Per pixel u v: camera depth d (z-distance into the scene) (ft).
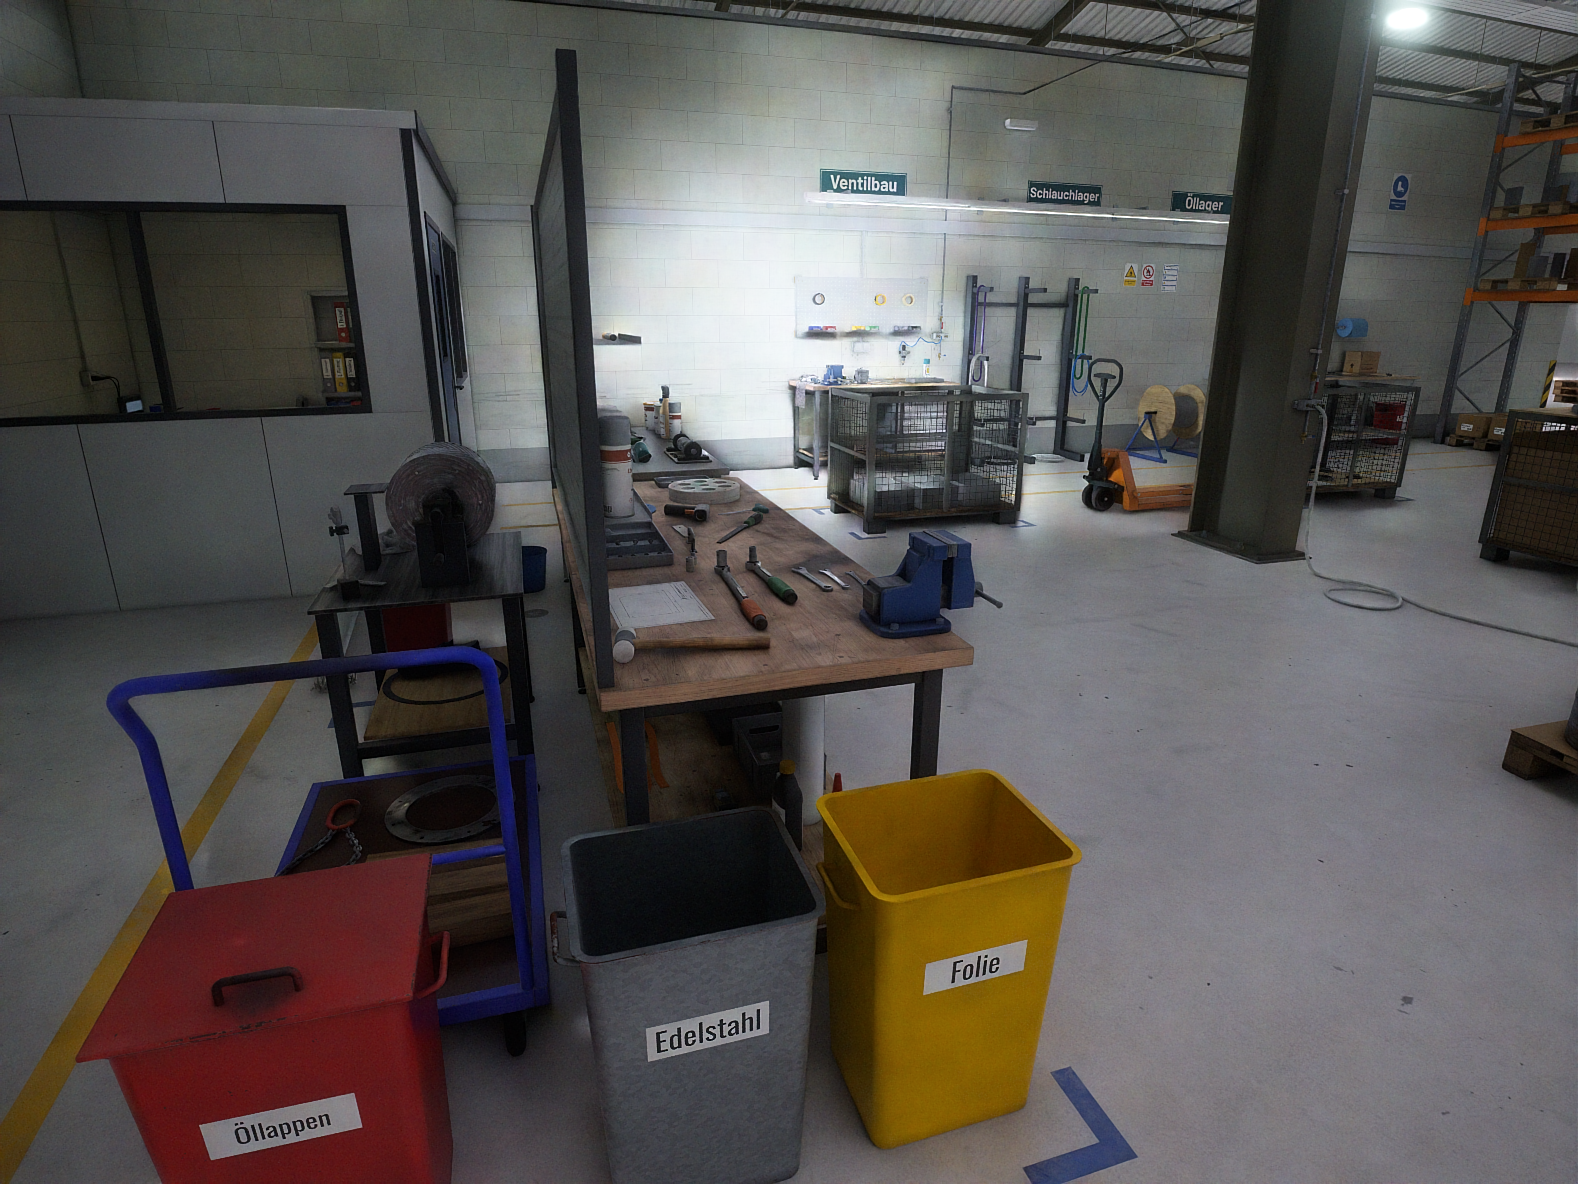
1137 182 29.561
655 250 25.550
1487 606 15.204
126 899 7.436
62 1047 5.879
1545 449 16.874
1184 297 31.448
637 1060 4.395
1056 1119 5.438
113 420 13.939
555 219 6.573
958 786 5.785
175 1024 3.623
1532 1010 6.231
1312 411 17.346
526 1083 5.693
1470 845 8.250
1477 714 11.017
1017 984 5.079
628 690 5.048
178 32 20.693
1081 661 12.761
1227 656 12.947
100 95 20.585
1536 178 34.914
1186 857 8.117
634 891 5.251
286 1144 3.933
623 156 24.549
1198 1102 5.544
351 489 8.980
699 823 5.265
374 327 14.728
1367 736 10.452
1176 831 8.532
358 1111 3.989
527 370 25.452
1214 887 7.682
